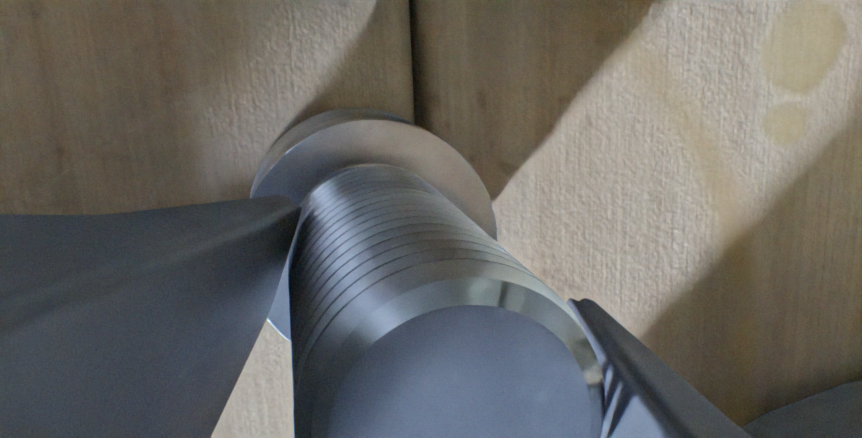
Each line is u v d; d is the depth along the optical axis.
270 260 0.066
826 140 0.119
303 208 0.083
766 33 0.113
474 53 0.106
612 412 0.051
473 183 0.089
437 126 0.108
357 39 0.103
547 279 0.116
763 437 0.117
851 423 0.113
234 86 0.102
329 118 0.093
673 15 0.110
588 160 0.113
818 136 0.119
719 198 0.118
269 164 0.088
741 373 0.126
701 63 0.112
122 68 0.099
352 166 0.086
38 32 0.096
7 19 0.095
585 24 0.108
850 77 0.117
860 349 0.129
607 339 0.060
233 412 0.112
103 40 0.098
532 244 0.114
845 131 0.119
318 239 0.064
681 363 0.124
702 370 0.125
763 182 0.119
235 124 0.103
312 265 0.060
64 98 0.098
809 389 0.129
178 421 0.055
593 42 0.109
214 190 0.104
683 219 0.118
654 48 0.111
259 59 0.101
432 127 0.108
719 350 0.125
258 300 0.067
